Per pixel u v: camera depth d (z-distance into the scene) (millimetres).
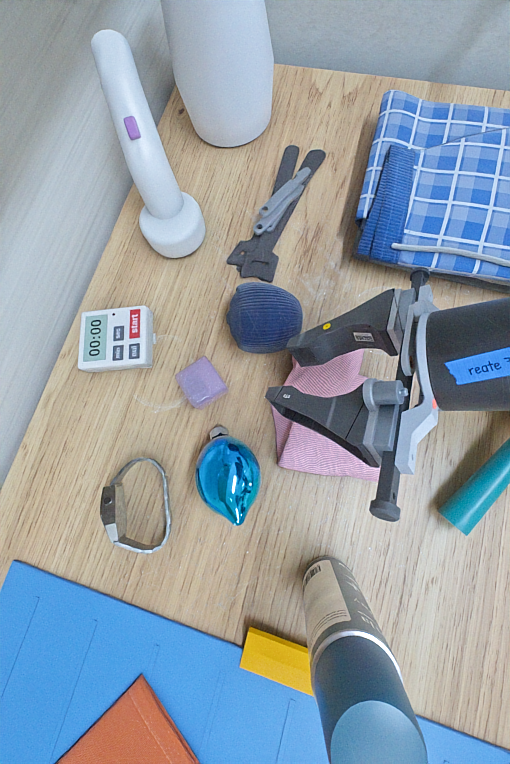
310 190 373
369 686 133
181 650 272
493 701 250
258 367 328
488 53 380
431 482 290
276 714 256
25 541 307
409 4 359
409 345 168
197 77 320
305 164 378
